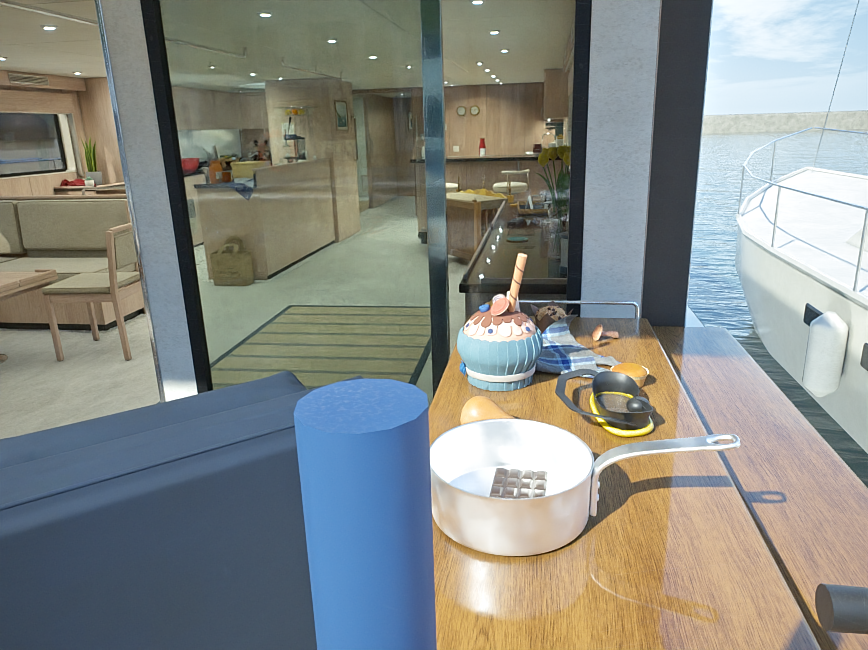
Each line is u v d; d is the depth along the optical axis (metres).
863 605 0.365
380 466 0.128
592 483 0.765
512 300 1.166
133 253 4.030
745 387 1.317
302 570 1.173
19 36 3.835
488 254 2.449
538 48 5.204
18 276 3.968
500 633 0.618
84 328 4.619
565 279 1.950
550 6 3.372
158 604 1.032
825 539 0.836
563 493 0.709
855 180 9.126
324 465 0.129
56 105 6.291
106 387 3.570
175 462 1.013
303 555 1.167
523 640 0.608
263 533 1.110
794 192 8.719
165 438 1.036
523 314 1.193
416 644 0.145
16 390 3.565
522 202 3.879
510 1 3.204
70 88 6.409
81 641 0.976
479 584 0.684
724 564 0.704
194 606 1.068
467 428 0.876
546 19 3.784
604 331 1.504
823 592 0.380
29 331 4.657
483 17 3.650
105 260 4.826
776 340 6.186
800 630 0.610
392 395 0.142
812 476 0.983
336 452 0.127
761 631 0.611
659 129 1.599
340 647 0.142
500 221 3.289
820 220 7.417
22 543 0.899
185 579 1.048
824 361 4.577
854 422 4.654
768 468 1.010
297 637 1.200
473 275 2.110
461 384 1.218
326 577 0.138
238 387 1.260
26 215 5.005
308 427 0.129
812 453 1.051
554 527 0.718
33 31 3.673
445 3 3.206
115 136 6.728
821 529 0.857
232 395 1.234
